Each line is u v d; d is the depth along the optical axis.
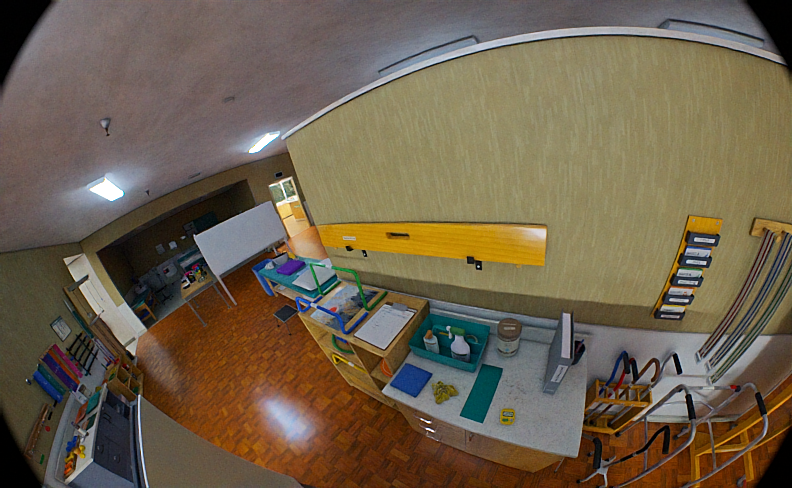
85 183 0.895
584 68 0.381
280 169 6.687
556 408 0.620
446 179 0.854
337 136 1.027
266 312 3.317
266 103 2.067
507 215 0.789
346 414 1.572
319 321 1.282
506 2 0.875
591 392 0.834
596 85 0.389
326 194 1.305
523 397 0.722
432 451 1.168
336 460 1.182
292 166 7.050
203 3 0.374
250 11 0.594
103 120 0.549
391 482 0.993
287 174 6.937
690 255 0.380
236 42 0.800
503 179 0.729
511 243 0.754
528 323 0.965
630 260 0.564
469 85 0.608
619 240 0.567
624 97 0.354
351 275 1.620
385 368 1.268
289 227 9.018
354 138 0.981
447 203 0.909
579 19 0.887
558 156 0.579
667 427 0.306
